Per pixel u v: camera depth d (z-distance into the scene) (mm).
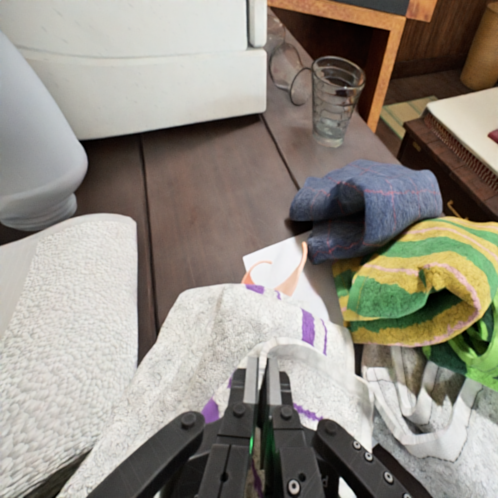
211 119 404
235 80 389
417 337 204
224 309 174
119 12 294
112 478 82
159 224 296
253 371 135
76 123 330
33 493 167
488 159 1386
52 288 209
